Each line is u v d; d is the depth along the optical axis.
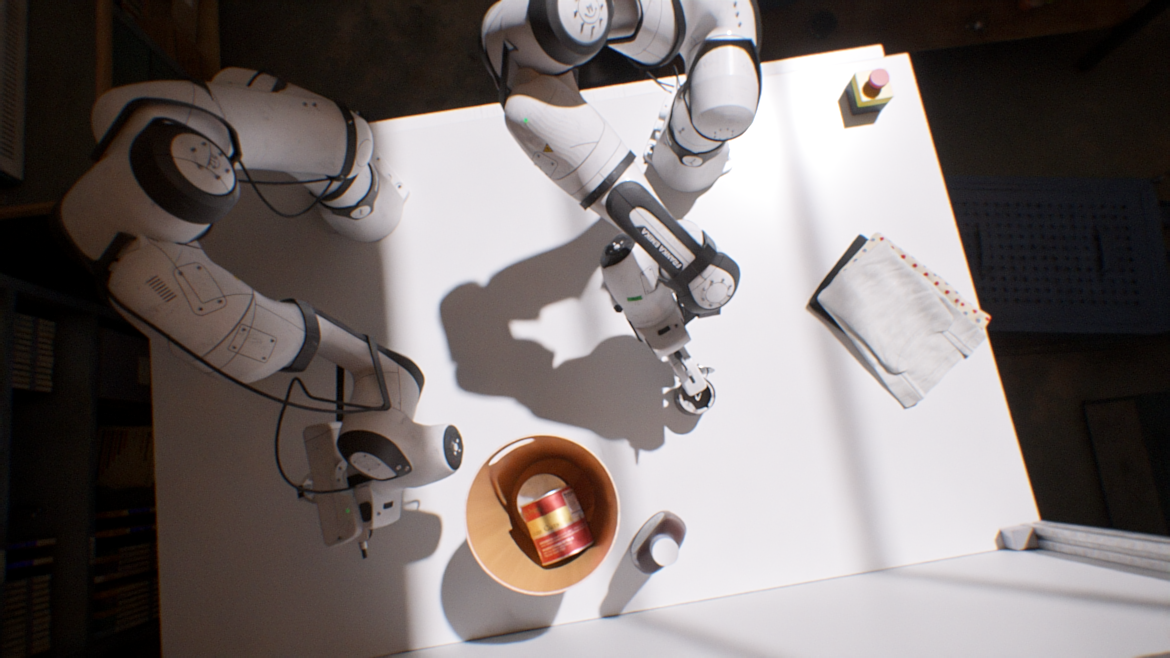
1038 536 1.140
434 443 0.894
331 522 0.993
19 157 1.351
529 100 0.773
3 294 1.465
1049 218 2.046
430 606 1.151
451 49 2.365
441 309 1.252
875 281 1.228
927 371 1.210
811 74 1.340
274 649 1.139
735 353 1.233
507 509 1.141
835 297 1.213
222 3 2.404
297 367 0.788
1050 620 0.774
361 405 0.831
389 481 0.934
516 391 1.221
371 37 2.376
